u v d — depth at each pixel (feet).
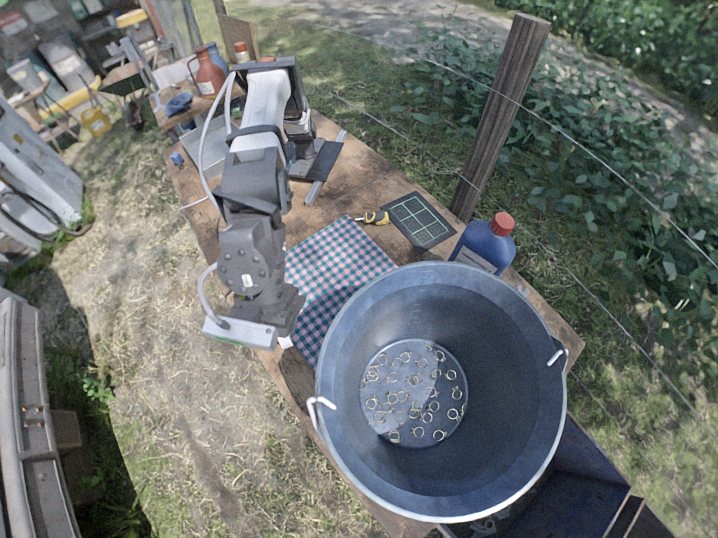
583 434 2.113
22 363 2.412
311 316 1.890
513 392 1.196
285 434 3.807
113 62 11.793
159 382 4.076
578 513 2.011
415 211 2.361
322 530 3.094
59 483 1.982
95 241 5.627
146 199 6.310
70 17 9.273
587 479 2.320
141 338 4.455
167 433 3.659
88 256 5.393
